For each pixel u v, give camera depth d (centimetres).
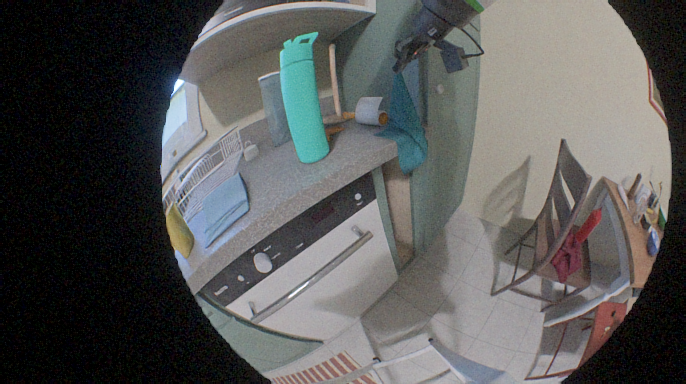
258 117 44.2
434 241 111.0
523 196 94.6
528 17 41.1
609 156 41.7
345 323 47.4
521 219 102.0
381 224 48.5
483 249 101.4
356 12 32.2
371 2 31.8
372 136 39.2
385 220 51.5
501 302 64.8
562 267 39.6
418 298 74.4
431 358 40.2
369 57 48.1
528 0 33.1
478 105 89.6
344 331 50.9
